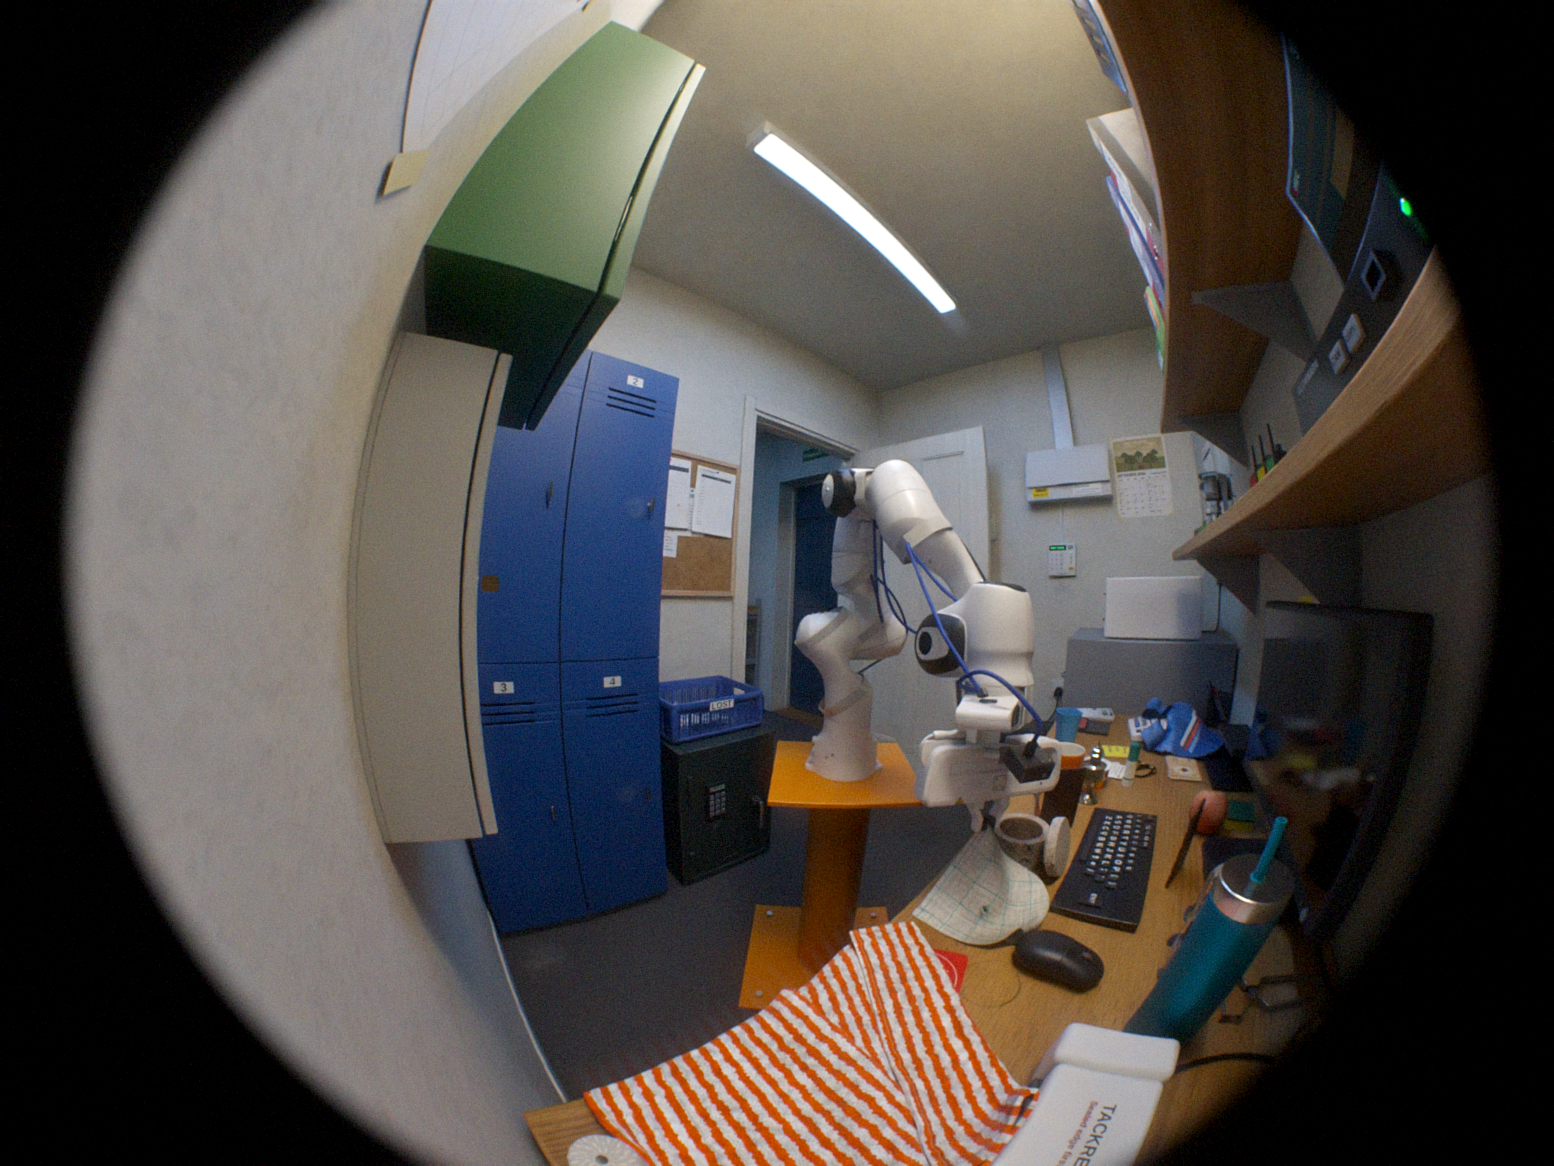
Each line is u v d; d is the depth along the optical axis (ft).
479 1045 0.327
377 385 0.518
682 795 3.843
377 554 0.547
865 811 2.692
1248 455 2.065
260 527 0.196
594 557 3.331
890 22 1.412
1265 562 1.847
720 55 1.856
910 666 6.949
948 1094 0.338
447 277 0.602
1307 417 0.411
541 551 3.009
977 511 6.281
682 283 5.440
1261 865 0.302
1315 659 0.649
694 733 4.255
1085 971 0.604
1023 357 6.575
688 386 5.651
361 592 0.519
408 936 0.356
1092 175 2.466
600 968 2.236
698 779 4.005
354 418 0.439
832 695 2.839
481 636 2.626
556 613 3.073
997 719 1.191
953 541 2.061
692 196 3.716
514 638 2.812
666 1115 0.299
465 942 0.844
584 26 0.450
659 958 2.531
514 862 2.480
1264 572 1.867
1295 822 0.463
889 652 2.870
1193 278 1.126
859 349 7.295
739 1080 0.451
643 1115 0.284
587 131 0.683
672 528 5.394
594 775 3.154
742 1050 0.563
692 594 5.546
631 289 4.958
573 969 2.129
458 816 0.592
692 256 4.834
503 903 2.293
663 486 3.819
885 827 5.193
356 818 0.358
